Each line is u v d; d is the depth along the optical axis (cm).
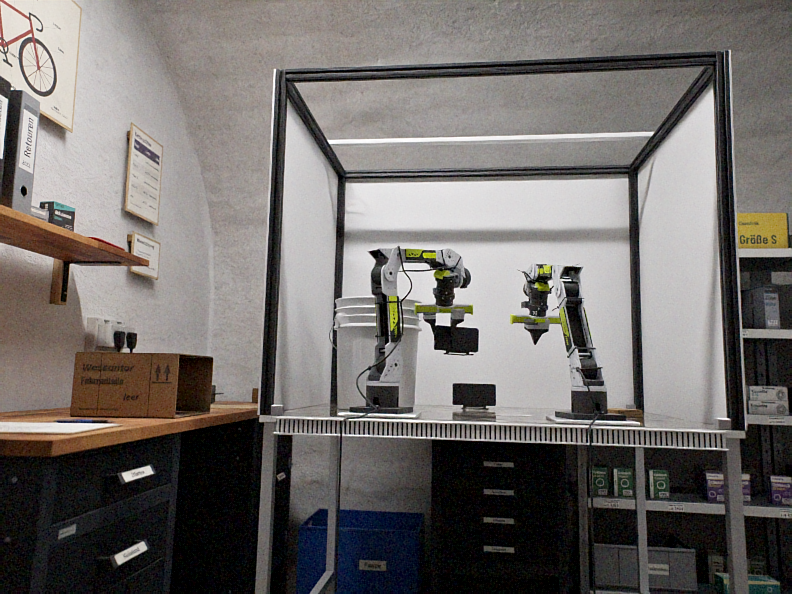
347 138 310.6
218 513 228.5
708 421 179.1
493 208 262.9
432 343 258.6
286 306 194.4
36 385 210.4
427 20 264.3
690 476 309.5
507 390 252.8
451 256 196.1
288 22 268.8
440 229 264.4
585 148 303.4
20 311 202.0
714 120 168.9
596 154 304.8
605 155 304.9
